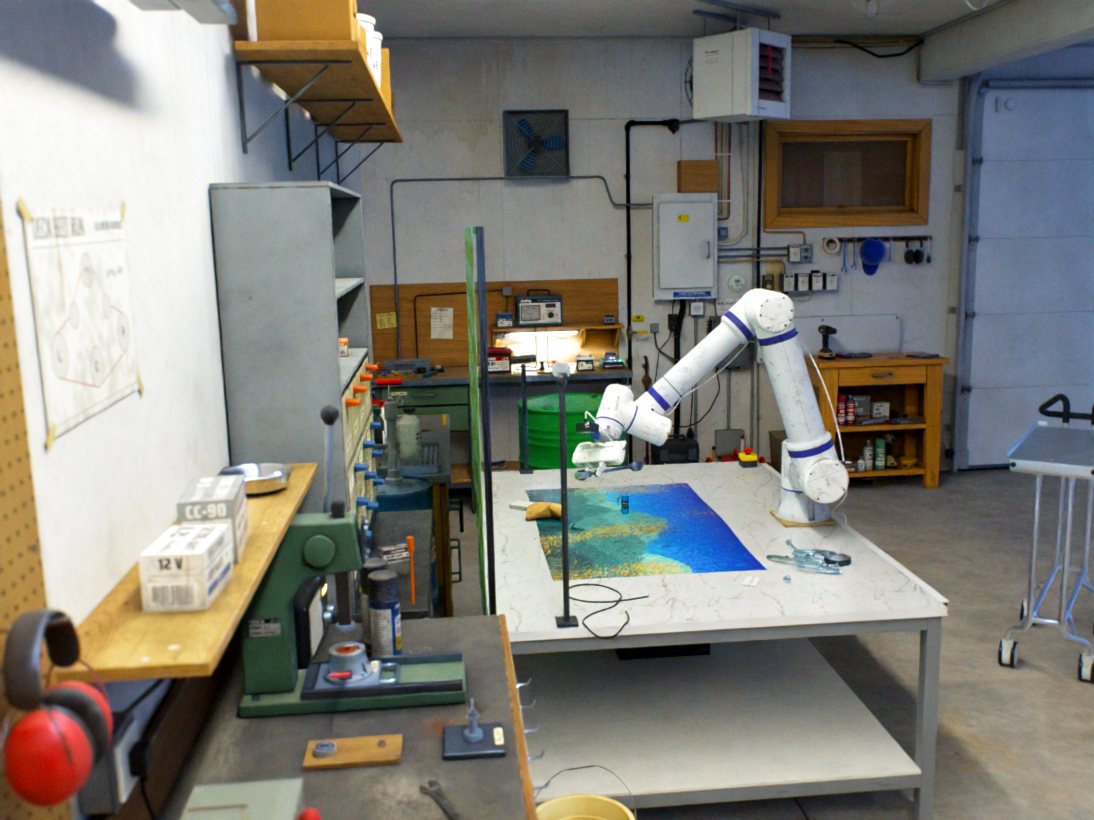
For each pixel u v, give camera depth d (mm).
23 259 1311
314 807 1698
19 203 1294
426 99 6768
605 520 3884
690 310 7149
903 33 6949
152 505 1826
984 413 7501
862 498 6894
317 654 2311
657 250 6997
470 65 6760
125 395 1686
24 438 1160
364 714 2021
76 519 1458
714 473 4578
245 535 1786
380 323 6962
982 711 3889
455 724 1972
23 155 1324
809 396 3529
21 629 1024
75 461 1463
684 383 3643
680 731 3304
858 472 7032
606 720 3389
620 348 7189
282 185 2362
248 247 2377
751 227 7140
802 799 3325
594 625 2869
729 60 5978
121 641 1372
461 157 6854
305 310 2415
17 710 1114
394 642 2225
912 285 7333
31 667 1004
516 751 1865
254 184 2355
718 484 4384
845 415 7024
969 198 7174
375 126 4557
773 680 3656
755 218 7132
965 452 7532
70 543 1431
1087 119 7205
